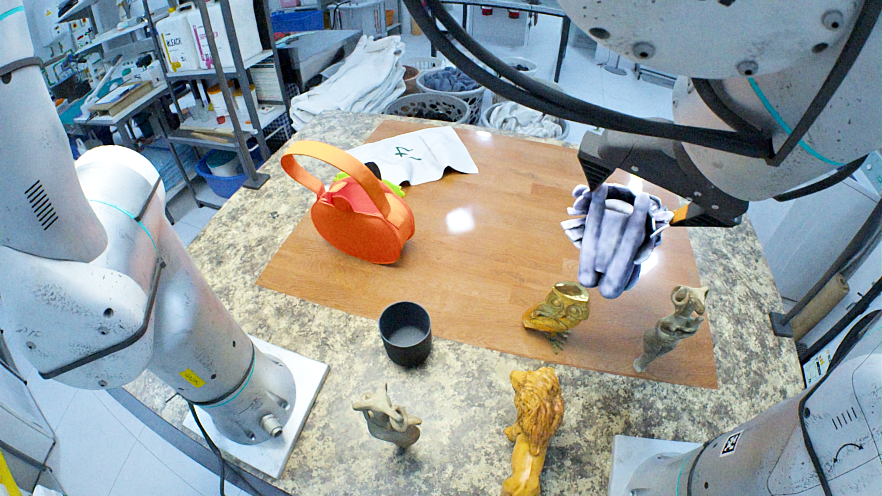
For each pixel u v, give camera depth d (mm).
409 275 693
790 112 97
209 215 2126
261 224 788
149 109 2350
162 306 280
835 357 940
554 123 1860
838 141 85
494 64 140
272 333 597
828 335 1085
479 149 1002
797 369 519
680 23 76
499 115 1942
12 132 86
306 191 870
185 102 3595
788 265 1516
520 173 926
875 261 994
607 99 3443
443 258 723
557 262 720
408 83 2446
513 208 830
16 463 654
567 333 608
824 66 69
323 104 1661
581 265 383
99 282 157
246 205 835
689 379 535
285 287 666
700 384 526
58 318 134
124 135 1513
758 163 132
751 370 534
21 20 70
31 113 98
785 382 505
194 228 2041
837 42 58
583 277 381
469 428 498
